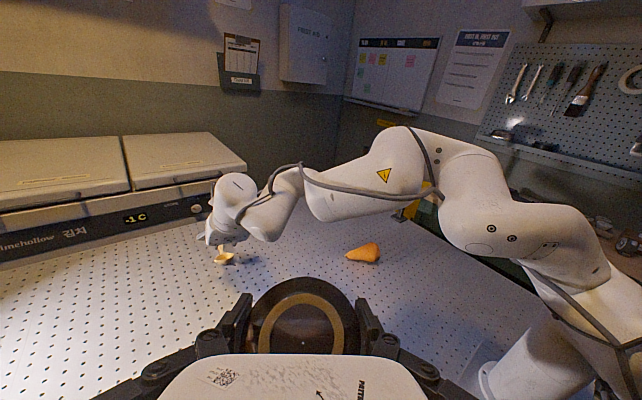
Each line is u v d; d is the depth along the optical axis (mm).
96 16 1094
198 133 1476
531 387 408
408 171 271
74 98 1161
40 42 1026
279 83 1809
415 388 88
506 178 1415
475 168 295
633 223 1080
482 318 660
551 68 1144
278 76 1780
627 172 976
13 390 406
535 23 1168
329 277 725
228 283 655
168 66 1339
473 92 1439
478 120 1455
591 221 1037
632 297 247
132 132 1363
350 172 303
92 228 854
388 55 1800
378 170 277
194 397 75
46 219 766
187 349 113
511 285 792
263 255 768
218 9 1373
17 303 535
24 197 713
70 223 807
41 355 455
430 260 853
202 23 1354
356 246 870
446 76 1534
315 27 1650
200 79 1466
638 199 1052
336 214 332
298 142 2174
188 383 81
